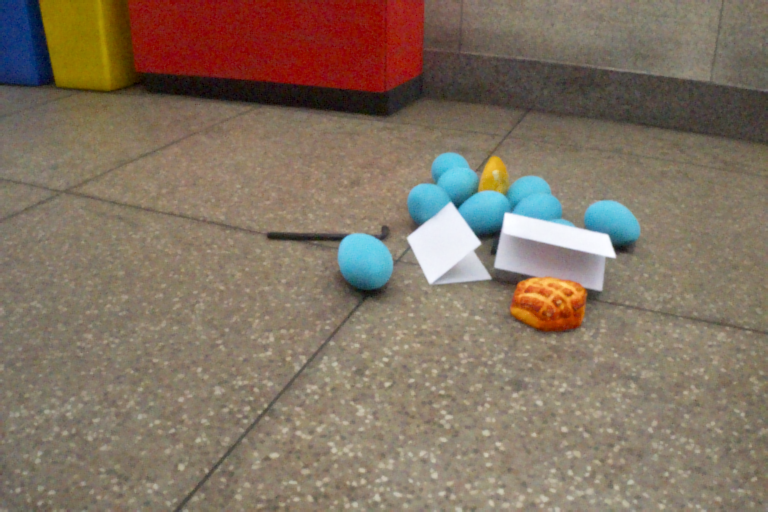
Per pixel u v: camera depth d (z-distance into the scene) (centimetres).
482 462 48.6
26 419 50.8
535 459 48.9
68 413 52.0
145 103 153.9
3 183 103.0
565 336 64.7
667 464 47.9
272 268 77.1
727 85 132.0
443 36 153.8
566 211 94.6
